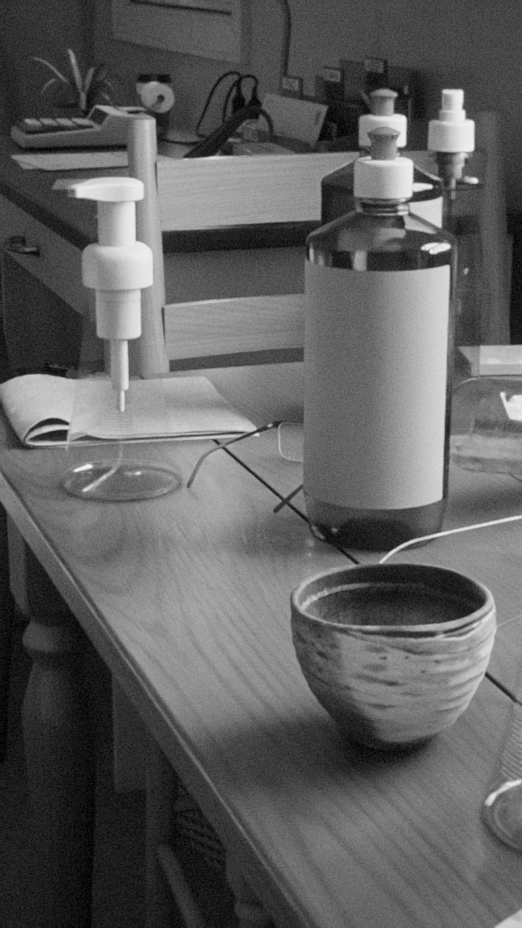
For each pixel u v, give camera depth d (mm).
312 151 2482
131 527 1051
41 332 2812
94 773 1417
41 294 2795
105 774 2370
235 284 2171
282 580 964
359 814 705
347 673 728
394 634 718
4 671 2365
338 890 648
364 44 2765
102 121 2963
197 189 1690
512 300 2359
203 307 1700
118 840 2196
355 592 800
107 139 2945
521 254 2322
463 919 629
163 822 1814
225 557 1000
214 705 805
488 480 1145
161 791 1798
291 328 1743
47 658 1369
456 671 729
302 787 727
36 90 5156
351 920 628
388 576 800
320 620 734
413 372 976
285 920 652
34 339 2812
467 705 760
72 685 1381
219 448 1153
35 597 1340
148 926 1875
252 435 1245
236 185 1707
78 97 3875
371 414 980
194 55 3573
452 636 724
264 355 2210
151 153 1662
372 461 988
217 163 1693
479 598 772
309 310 992
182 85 3734
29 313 2797
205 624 901
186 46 3625
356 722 745
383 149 973
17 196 2468
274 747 763
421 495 1000
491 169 1757
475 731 779
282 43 2834
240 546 1018
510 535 1038
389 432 982
